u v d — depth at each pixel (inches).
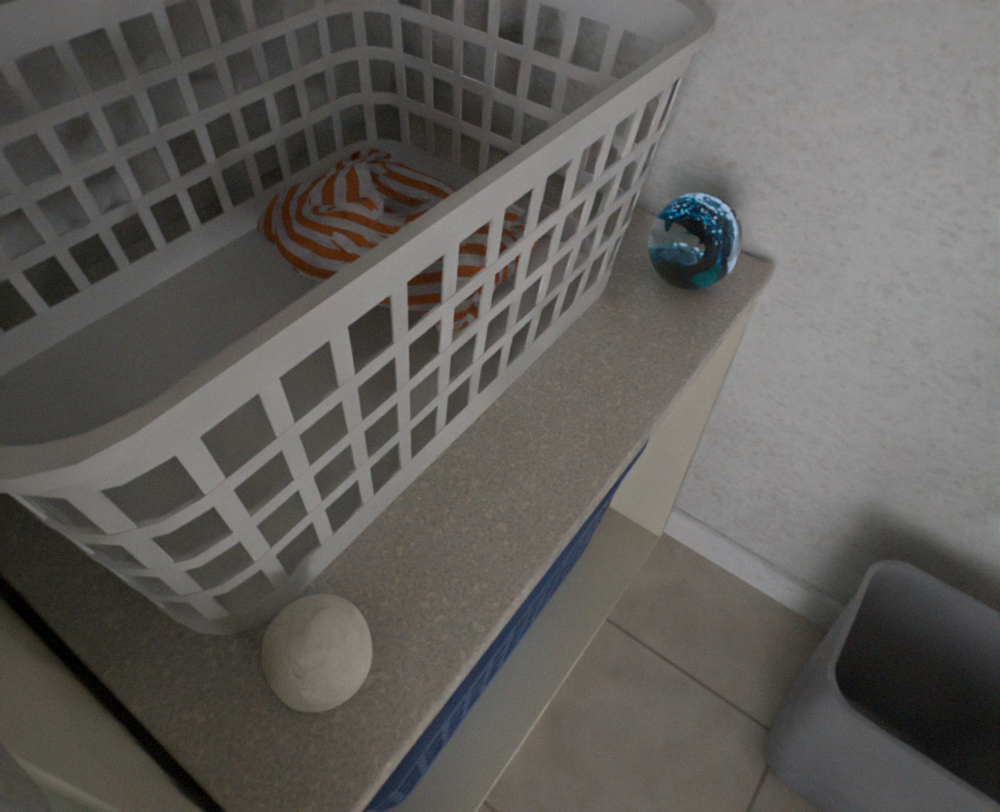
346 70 33.72
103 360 23.69
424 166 31.47
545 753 36.45
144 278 25.83
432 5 31.97
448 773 35.03
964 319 25.99
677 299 27.16
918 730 36.83
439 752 34.94
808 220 27.33
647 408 23.40
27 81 22.97
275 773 15.77
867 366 29.64
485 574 19.19
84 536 11.93
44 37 20.36
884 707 37.43
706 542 43.36
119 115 25.92
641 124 29.20
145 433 9.92
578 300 24.96
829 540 37.37
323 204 24.98
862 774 29.82
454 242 14.83
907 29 21.68
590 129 17.42
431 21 27.20
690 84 26.90
